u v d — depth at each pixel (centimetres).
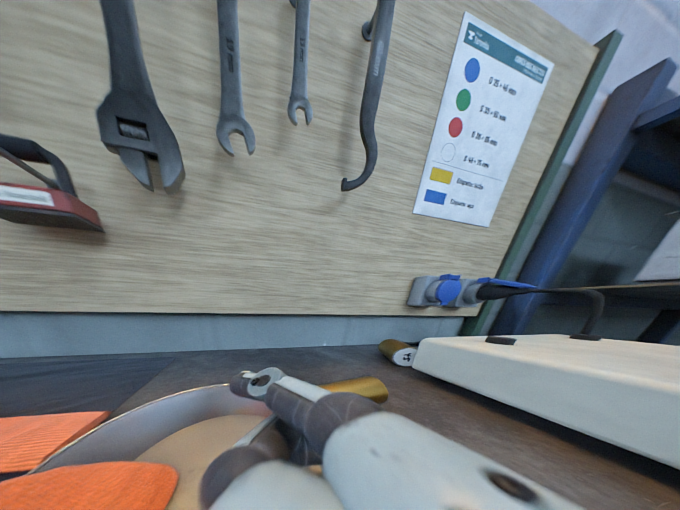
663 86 32.6
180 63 20.4
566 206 41.1
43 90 18.9
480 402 18.5
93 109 20.1
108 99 17.5
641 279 37.3
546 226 43.9
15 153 17.4
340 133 26.2
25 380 20.7
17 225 22.1
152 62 19.9
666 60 31.0
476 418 15.7
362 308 38.6
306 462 6.7
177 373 24.0
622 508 8.8
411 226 34.2
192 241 26.9
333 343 43.3
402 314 41.8
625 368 12.3
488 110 29.6
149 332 32.6
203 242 27.3
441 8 23.7
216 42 20.4
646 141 36.9
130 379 21.7
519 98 30.0
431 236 36.0
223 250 28.3
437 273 39.7
